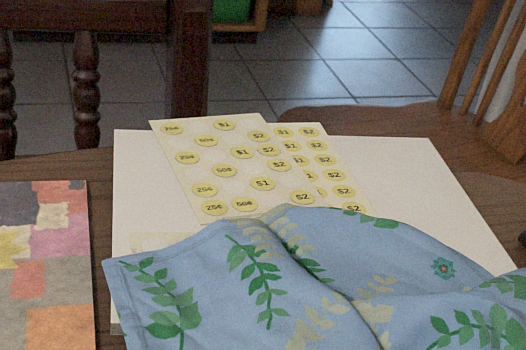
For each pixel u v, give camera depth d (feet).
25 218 1.696
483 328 1.348
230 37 9.059
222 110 7.612
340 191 1.895
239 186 1.855
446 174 2.040
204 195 1.799
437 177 2.021
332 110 4.610
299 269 1.503
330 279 1.593
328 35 9.722
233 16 8.769
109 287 1.496
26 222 1.684
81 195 1.797
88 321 1.448
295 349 1.361
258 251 1.536
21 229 1.661
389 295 1.576
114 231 1.656
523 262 1.801
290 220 1.706
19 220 1.688
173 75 2.852
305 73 8.629
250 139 2.061
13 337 1.392
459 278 1.643
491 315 1.319
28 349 1.372
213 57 8.702
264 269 1.488
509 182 2.115
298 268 1.506
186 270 1.542
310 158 2.017
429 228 1.812
